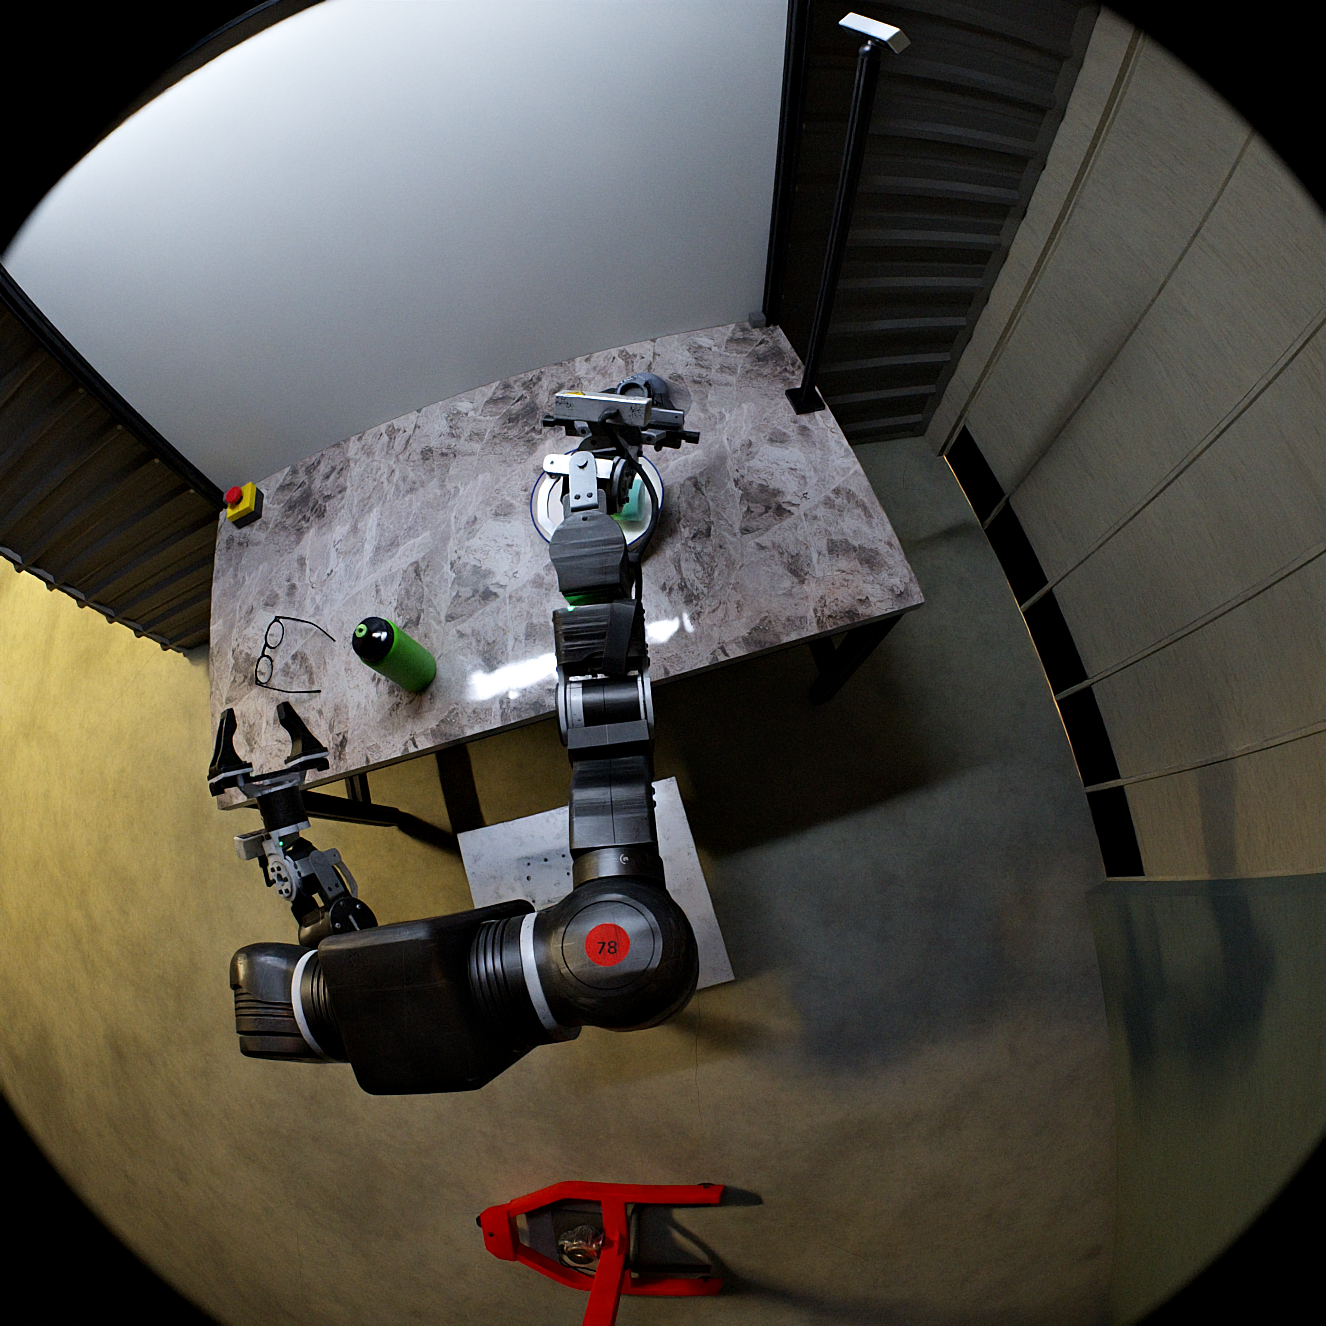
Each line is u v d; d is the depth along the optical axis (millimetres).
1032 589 1589
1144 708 1193
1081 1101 1224
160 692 1699
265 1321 868
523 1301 1078
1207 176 435
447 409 1067
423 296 818
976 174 837
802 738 1600
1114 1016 1262
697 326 1095
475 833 1089
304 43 294
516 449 1027
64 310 419
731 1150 1273
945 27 480
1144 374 876
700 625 919
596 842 408
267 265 612
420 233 694
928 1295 1029
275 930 1461
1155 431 913
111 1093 1192
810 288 1147
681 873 1062
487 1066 311
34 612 1871
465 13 353
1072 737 1542
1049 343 1133
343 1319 960
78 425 721
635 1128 1301
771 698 1633
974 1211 1138
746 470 997
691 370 1070
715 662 901
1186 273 629
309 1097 1298
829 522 965
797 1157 1257
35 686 1741
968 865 1481
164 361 652
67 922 1416
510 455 1024
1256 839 820
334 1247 1099
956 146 767
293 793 557
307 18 257
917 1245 1115
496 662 911
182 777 1603
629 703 496
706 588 936
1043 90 579
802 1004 1397
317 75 354
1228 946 816
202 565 1352
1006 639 1662
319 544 991
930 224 989
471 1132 1291
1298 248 343
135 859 1513
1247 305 527
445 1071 297
